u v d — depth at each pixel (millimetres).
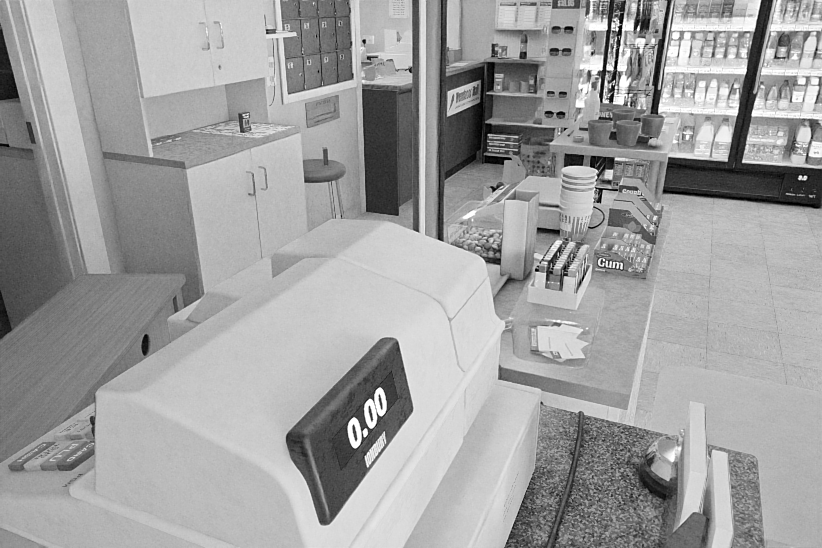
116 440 397
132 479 406
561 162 2961
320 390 410
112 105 2499
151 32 2410
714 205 4905
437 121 881
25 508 475
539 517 684
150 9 2391
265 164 2920
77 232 2554
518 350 1142
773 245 4124
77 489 434
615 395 1025
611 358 1116
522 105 6032
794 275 3687
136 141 2518
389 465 443
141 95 2426
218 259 2724
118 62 2410
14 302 3010
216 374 404
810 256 3950
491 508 556
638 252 1490
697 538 413
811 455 998
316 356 440
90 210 2588
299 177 3190
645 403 2542
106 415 392
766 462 982
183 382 392
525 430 646
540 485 728
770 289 3515
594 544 651
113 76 2444
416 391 485
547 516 685
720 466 567
